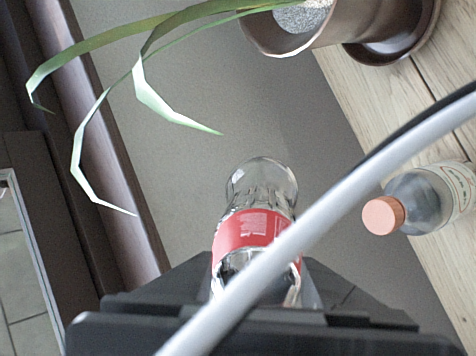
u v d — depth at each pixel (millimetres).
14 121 560
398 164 105
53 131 525
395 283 714
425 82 540
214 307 78
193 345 73
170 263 484
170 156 549
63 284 469
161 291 160
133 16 618
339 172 755
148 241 446
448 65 513
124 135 521
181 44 653
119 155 468
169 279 174
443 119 111
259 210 244
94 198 245
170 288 163
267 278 84
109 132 473
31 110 553
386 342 110
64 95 534
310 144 740
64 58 338
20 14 569
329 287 173
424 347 110
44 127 531
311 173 707
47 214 491
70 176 514
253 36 439
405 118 559
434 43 521
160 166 533
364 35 469
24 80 555
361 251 697
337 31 406
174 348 73
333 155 767
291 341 111
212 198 560
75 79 507
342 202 96
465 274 535
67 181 509
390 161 104
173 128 572
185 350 73
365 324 126
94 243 496
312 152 733
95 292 486
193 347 73
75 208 502
